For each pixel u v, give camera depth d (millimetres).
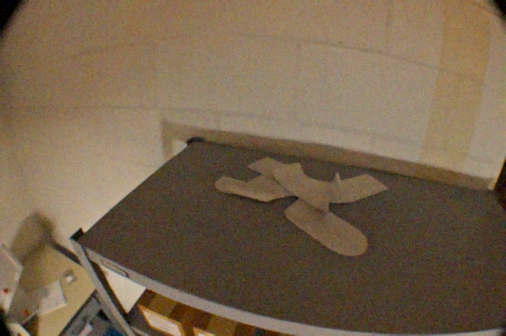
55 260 1340
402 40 464
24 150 1136
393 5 431
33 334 812
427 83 489
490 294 252
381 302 283
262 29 547
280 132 660
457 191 530
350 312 274
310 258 359
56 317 974
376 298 289
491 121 460
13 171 1180
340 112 592
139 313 500
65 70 761
